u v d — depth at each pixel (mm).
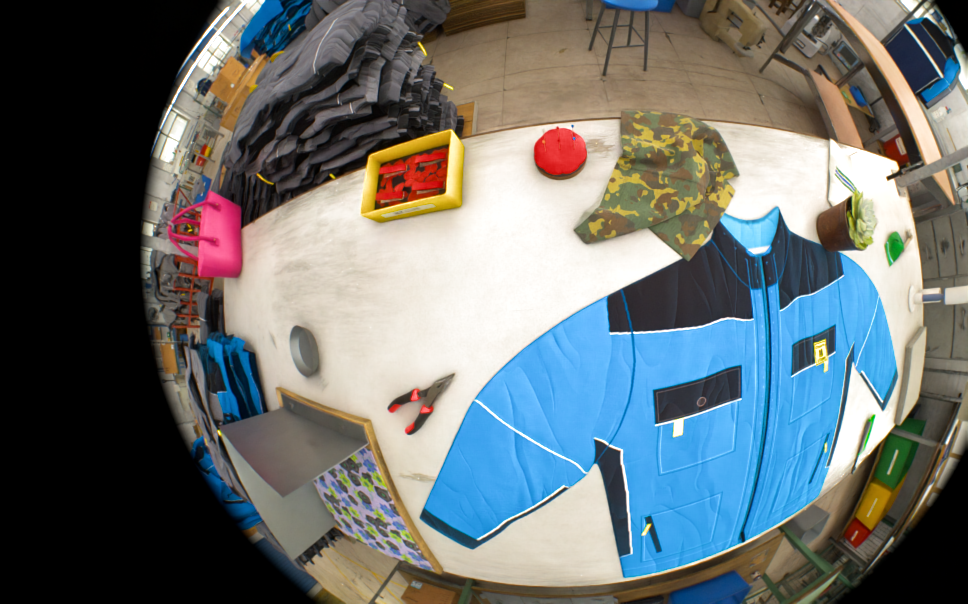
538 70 1206
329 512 205
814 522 493
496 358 316
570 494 280
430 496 266
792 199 356
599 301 327
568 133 328
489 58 1230
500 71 1208
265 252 334
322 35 240
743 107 1191
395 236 341
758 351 311
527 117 1150
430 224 344
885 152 993
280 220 347
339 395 294
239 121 247
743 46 1160
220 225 246
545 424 297
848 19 406
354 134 502
